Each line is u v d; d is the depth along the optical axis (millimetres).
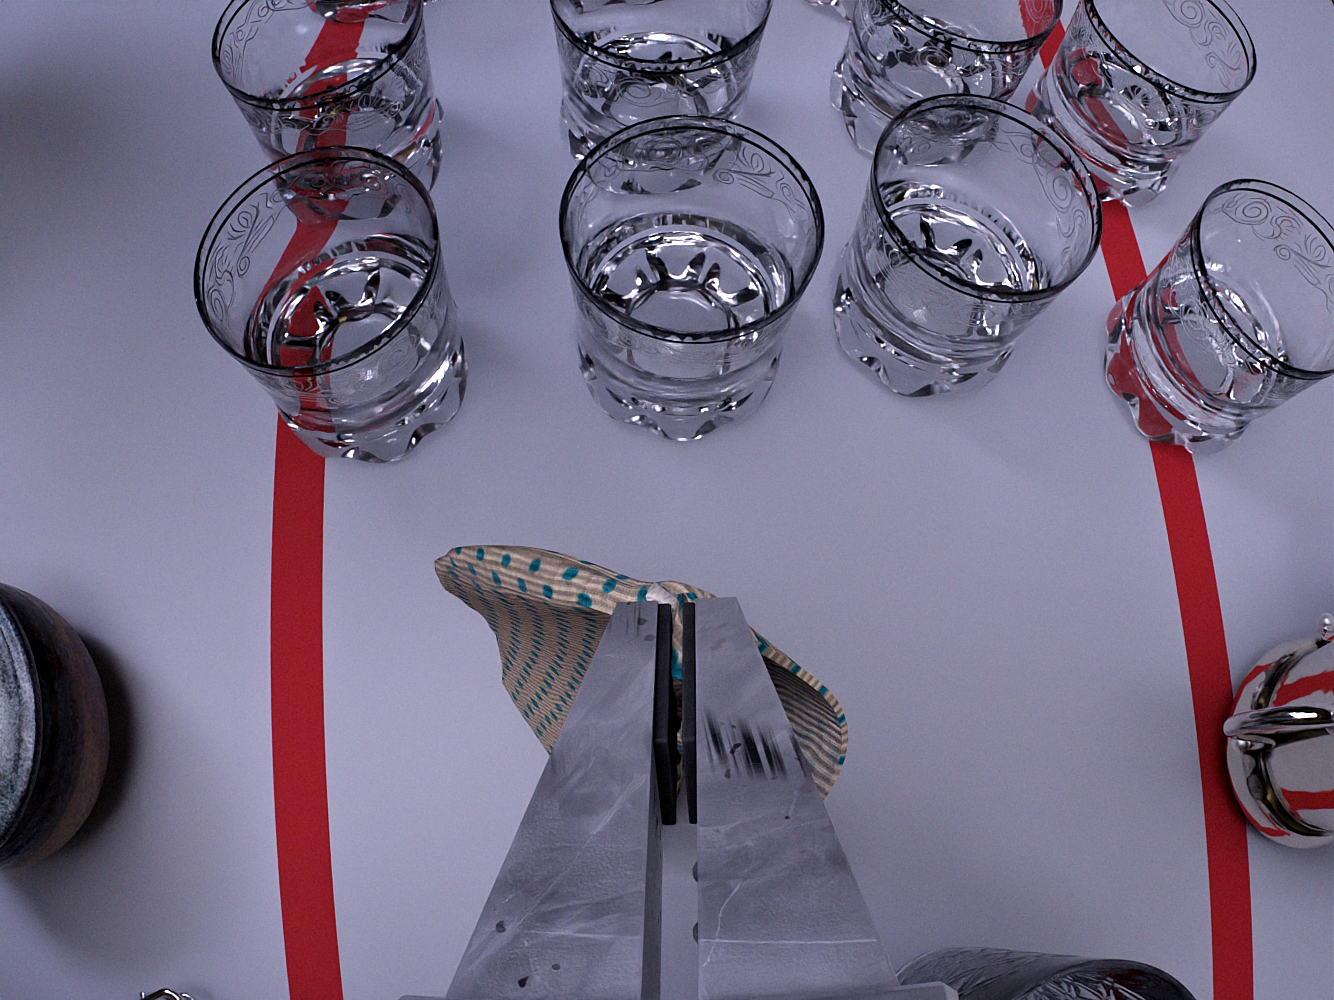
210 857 324
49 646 285
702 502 373
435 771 339
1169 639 368
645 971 102
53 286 385
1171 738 356
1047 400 393
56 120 411
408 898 326
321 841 329
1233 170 439
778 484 376
